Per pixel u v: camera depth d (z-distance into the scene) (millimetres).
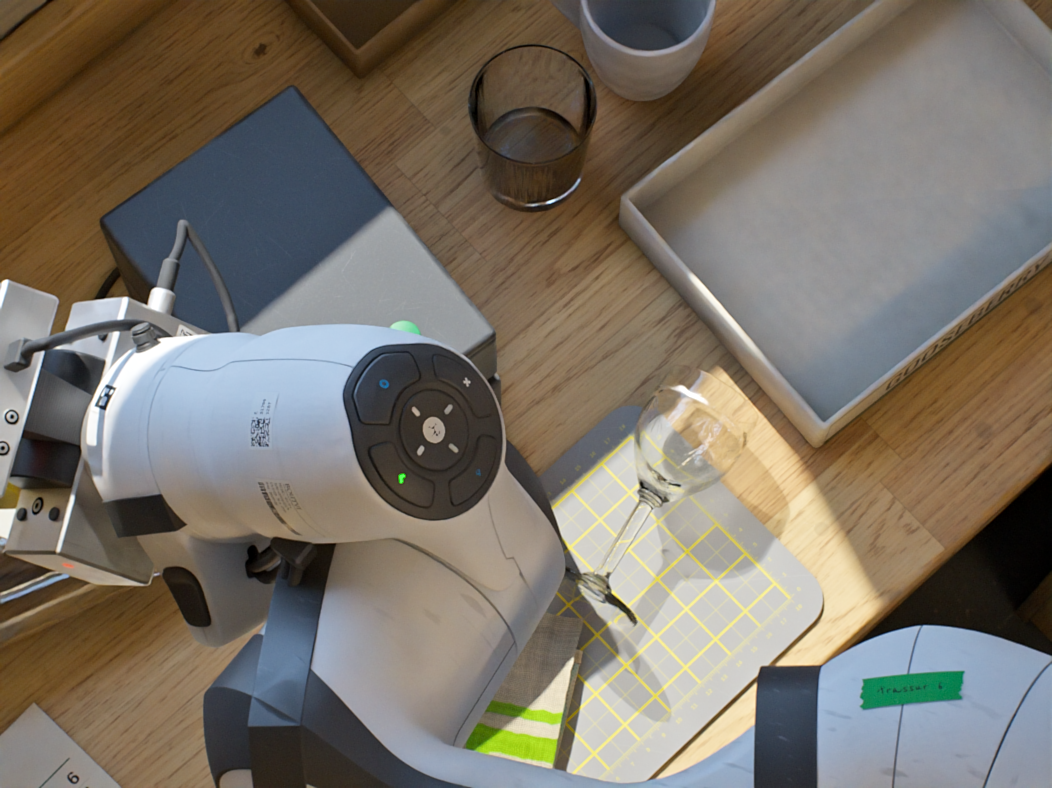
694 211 1650
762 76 1682
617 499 1594
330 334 1012
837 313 1630
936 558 1588
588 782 983
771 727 964
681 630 1569
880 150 1663
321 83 1679
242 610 1111
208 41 1687
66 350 1129
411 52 1686
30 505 1136
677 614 1572
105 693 1559
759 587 1578
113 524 1095
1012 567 2509
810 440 1600
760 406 1615
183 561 1090
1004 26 1687
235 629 1111
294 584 1041
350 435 975
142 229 1479
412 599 1031
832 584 1581
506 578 1048
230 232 1479
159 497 1061
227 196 1486
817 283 1636
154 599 1576
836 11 1696
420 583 1035
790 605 1574
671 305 1635
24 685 1560
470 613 1040
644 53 1575
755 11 1696
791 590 1577
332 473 981
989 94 1675
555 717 1540
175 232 1479
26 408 1095
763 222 1648
